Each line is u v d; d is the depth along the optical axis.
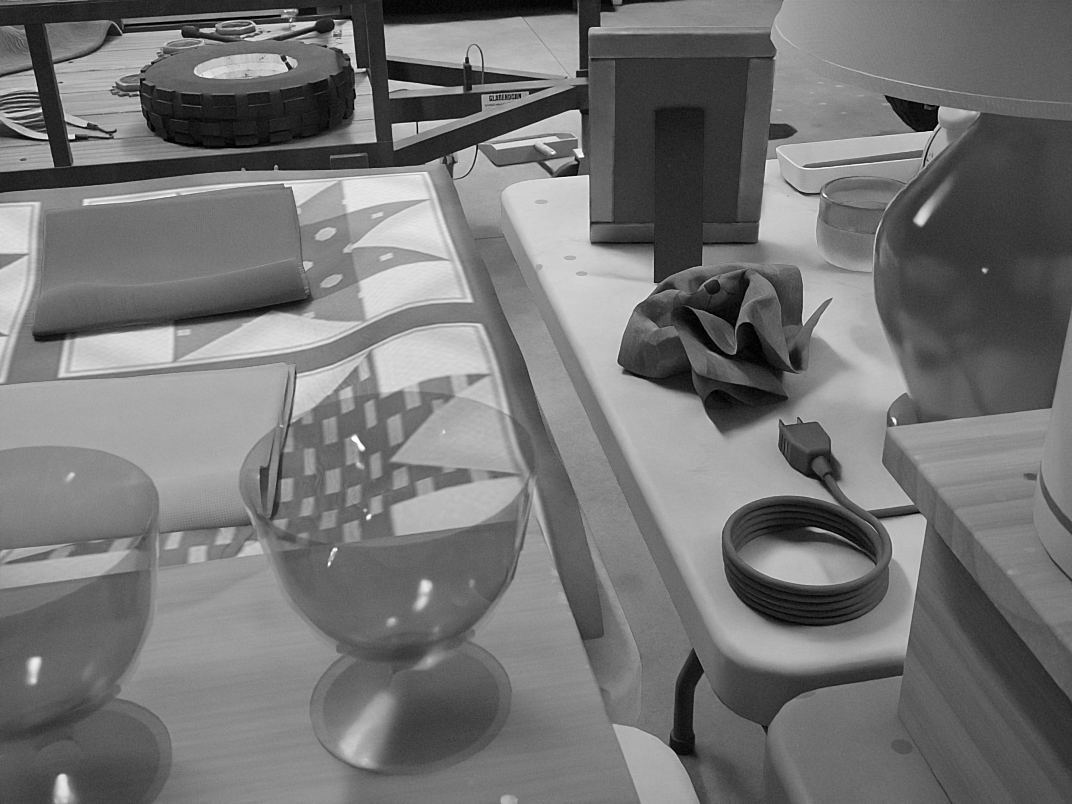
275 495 0.733
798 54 0.672
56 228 1.045
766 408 0.883
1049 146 0.703
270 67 2.627
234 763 0.410
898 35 0.614
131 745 0.418
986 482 0.508
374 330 0.879
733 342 0.899
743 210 1.116
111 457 0.764
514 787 0.399
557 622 0.468
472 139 2.732
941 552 0.554
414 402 0.779
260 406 0.810
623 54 1.024
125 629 0.469
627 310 1.024
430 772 0.405
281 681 0.443
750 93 1.042
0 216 1.060
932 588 0.566
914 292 0.735
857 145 1.298
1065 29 0.574
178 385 0.838
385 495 0.694
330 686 0.441
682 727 1.590
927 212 0.732
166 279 0.988
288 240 1.037
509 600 0.480
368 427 0.777
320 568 0.499
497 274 2.924
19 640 0.465
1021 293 0.698
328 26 3.199
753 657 0.661
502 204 1.257
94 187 1.098
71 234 1.040
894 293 0.753
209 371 0.858
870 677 0.662
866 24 0.628
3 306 0.966
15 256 1.026
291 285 0.947
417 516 0.655
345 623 0.470
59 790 0.401
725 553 0.704
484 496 0.658
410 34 4.934
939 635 0.564
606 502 2.106
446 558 0.504
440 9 5.301
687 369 0.918
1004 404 0.750
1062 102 0.581
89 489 0.716
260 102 2.379
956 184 0.724
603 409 0.897
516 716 0.426
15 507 0.697
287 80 2.417
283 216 1.065
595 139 1.076
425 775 0.404
